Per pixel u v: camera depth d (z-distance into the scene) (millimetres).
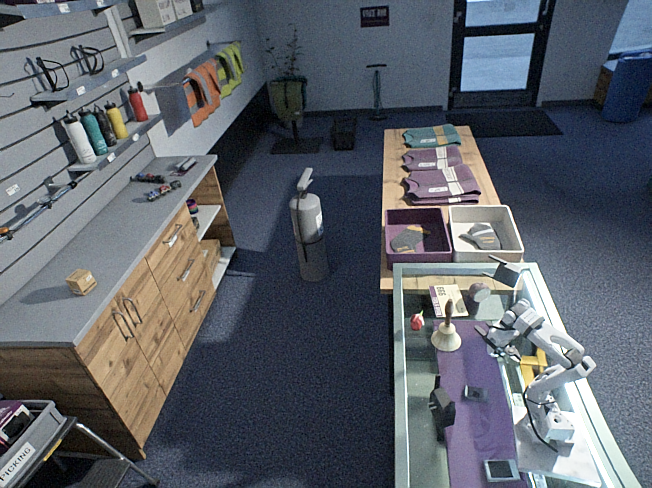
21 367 1656
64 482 1984
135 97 2467
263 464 1963
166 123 3073
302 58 5352
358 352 2447
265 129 5464
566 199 3574
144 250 1982
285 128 5508
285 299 2863
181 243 2369
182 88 3312
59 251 2017
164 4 2628
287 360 2444
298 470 1927
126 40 2551
